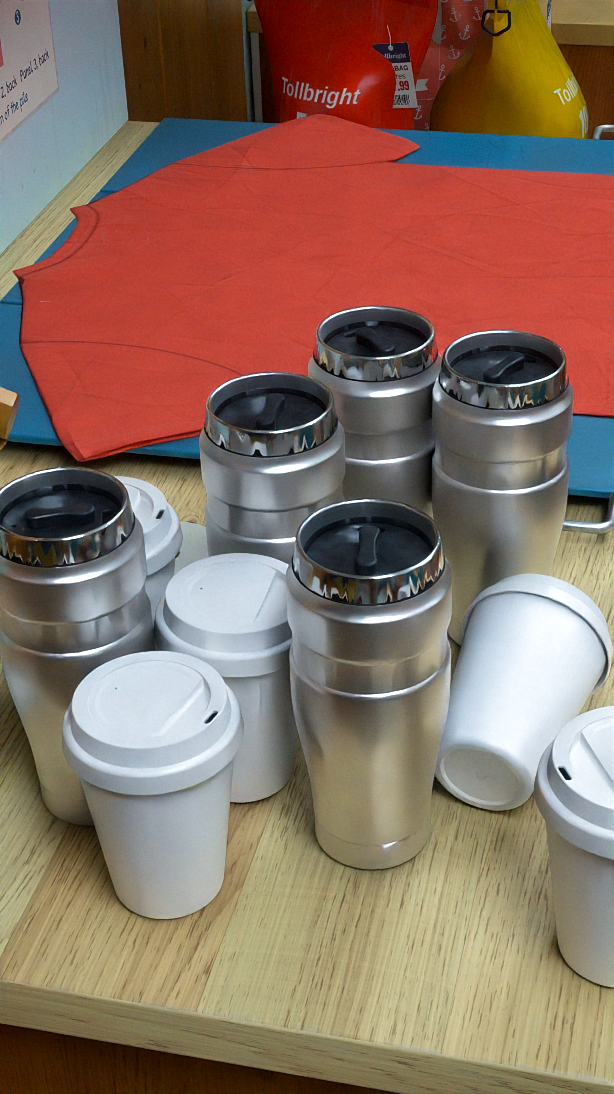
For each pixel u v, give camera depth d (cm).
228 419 94.3
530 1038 80.2
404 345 101.2
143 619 88.1
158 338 138.7
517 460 96.2
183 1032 83.2
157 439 125.0
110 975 84.3
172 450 124.2
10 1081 94.3
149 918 87.5
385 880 89.3
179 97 216.4
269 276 148.3
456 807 93.8
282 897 88.5
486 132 202.1
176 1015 82.6
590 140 175.4
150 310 143.3
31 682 87.1
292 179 167.7
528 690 91.8
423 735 84.5
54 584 83.1
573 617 95.2
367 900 88.1
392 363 97.7
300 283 146.9
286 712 91.2
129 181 169.9
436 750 86.8
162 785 79.9
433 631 81.4
